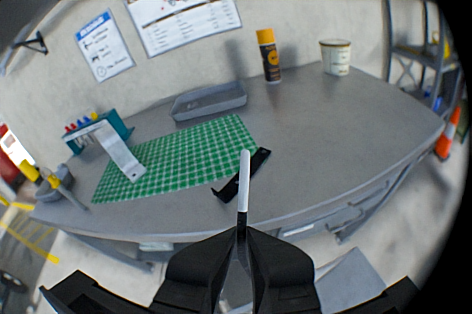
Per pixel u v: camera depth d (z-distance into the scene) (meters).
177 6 0.515
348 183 0.165
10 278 0.580
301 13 0.467
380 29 0.361
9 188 2.595
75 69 0.682
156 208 0.283
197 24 0.554
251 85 0.578
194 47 0.616
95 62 0.656
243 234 0.102
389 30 0.320
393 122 0.171
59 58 0.644
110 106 0.799
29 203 2.164
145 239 0.252
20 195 2.655
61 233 1.344
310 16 0.465
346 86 0.342
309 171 0.220
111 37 0.590
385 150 0.153
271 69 0.502
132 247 1.053
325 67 0.445
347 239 0.515
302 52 0.567
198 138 0.419
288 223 0.195
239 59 0.628
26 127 0.941
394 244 0.266
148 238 0.246
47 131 0.941
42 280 0.801
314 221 0.294
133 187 0.351
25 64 0.647
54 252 1.116
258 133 0.350
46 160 1.147
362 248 0.414
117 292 0.735
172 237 0.231
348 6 0.373
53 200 0.414
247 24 0.539
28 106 0.824
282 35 0.542
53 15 0.508
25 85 0.729
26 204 2.174
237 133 0.376
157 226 0.249
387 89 0.238
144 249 0.830
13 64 0.637
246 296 0.556
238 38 0.578
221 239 0.083
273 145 0.302
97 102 0.789
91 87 0.740
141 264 0.800
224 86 0.601
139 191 0.334
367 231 0.462
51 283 0.783
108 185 0.389
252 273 0.070
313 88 0.405
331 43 0.374
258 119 0.391
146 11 0.528
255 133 0.354
